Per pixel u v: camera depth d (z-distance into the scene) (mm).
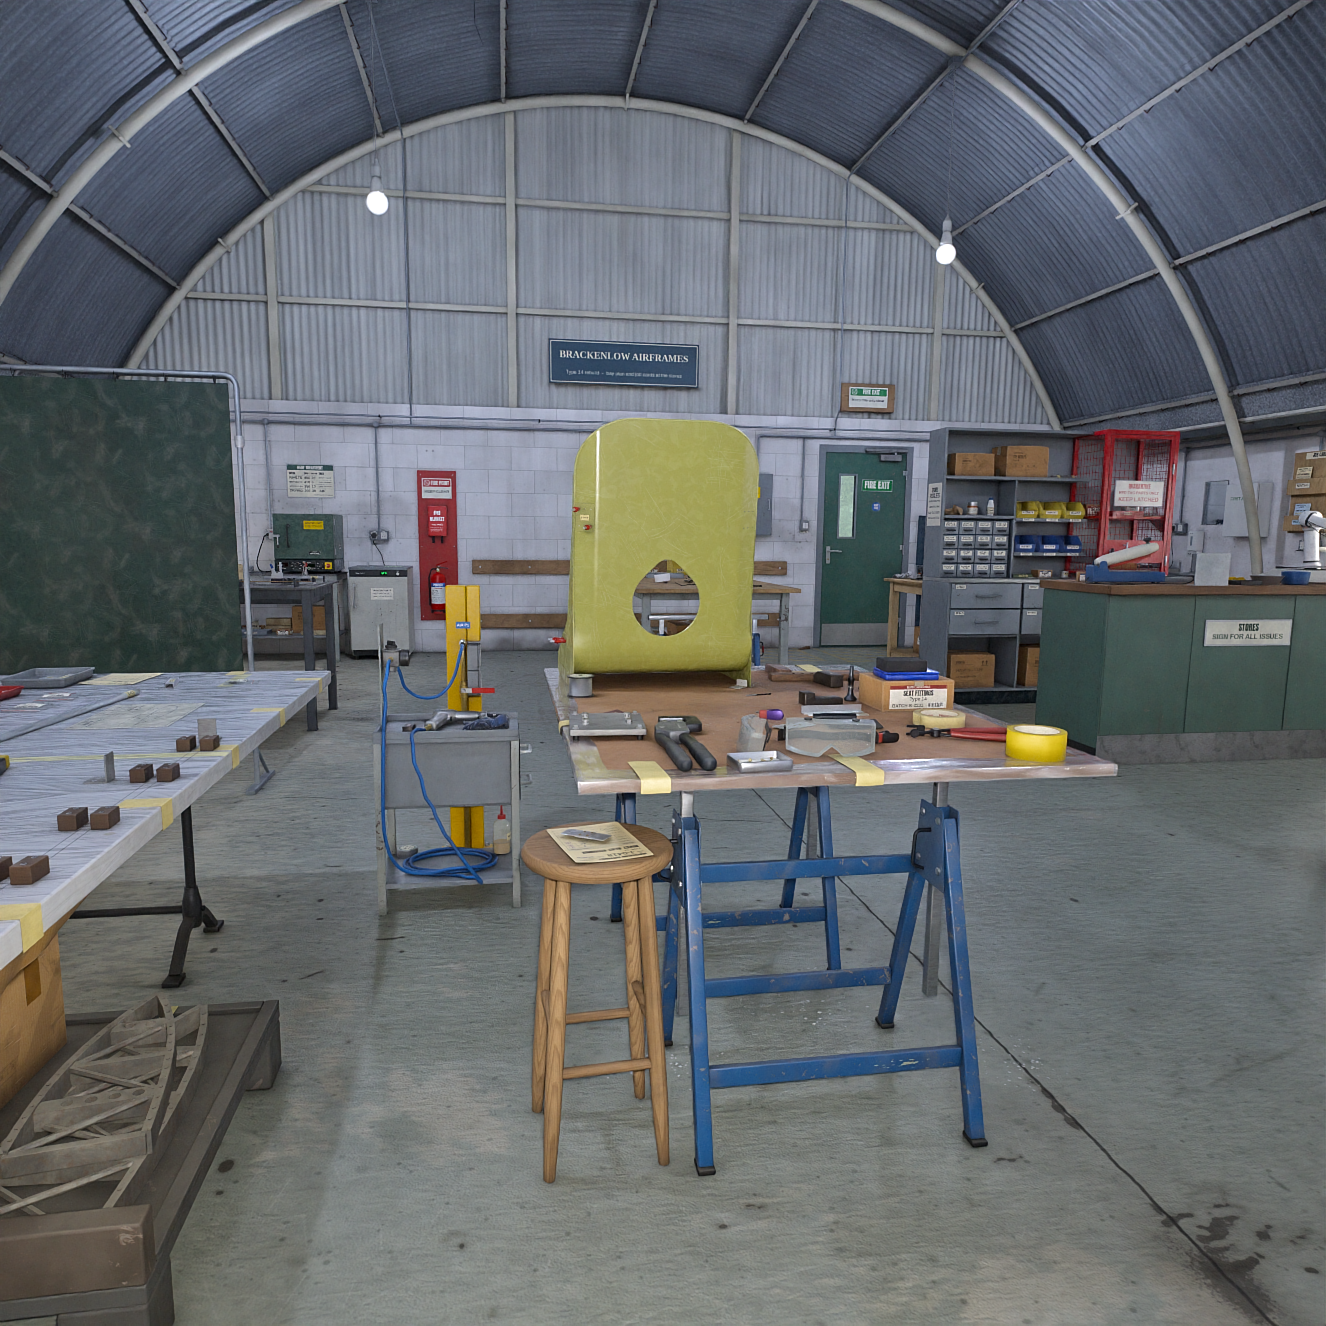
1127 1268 1542
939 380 9961
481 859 3151
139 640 4193
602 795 4298
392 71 7796
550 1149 1721
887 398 9792
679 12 7560
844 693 2338
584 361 9218
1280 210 6461
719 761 1623
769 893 3142
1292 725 5131
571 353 9187
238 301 8742
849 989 2482
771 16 7479
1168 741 5014
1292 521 7776
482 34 7663
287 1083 2035
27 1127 1535
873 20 7207
